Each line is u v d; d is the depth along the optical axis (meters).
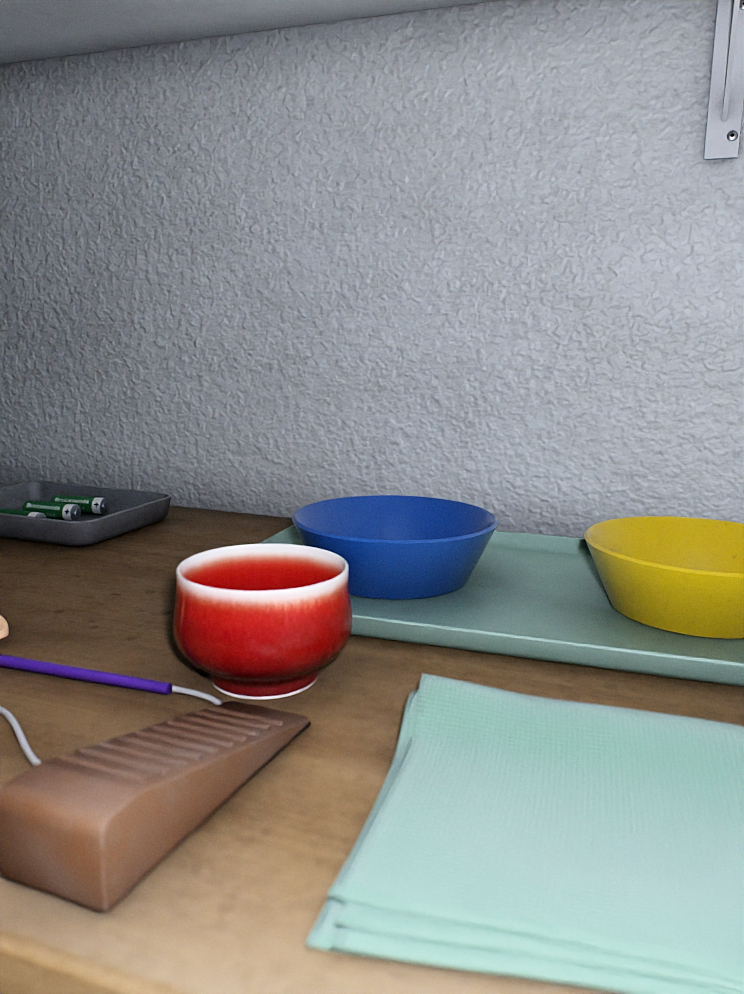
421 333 0.656
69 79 0.729
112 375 0.770
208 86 0.682
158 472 0.772
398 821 0.264
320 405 0.699
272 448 0.723
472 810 0.271
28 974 0.217
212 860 0.255
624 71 0.569
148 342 0.749
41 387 0.803
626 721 0.315
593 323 0.607
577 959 0.209
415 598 0.496
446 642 0.424
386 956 0.213
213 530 0.673
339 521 0.580
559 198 0.600
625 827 0.266
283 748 0.317
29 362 0.803
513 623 0.459
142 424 0.768
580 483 0.632
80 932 0.224
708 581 0.419
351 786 0.298
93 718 0.346
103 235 0.746
